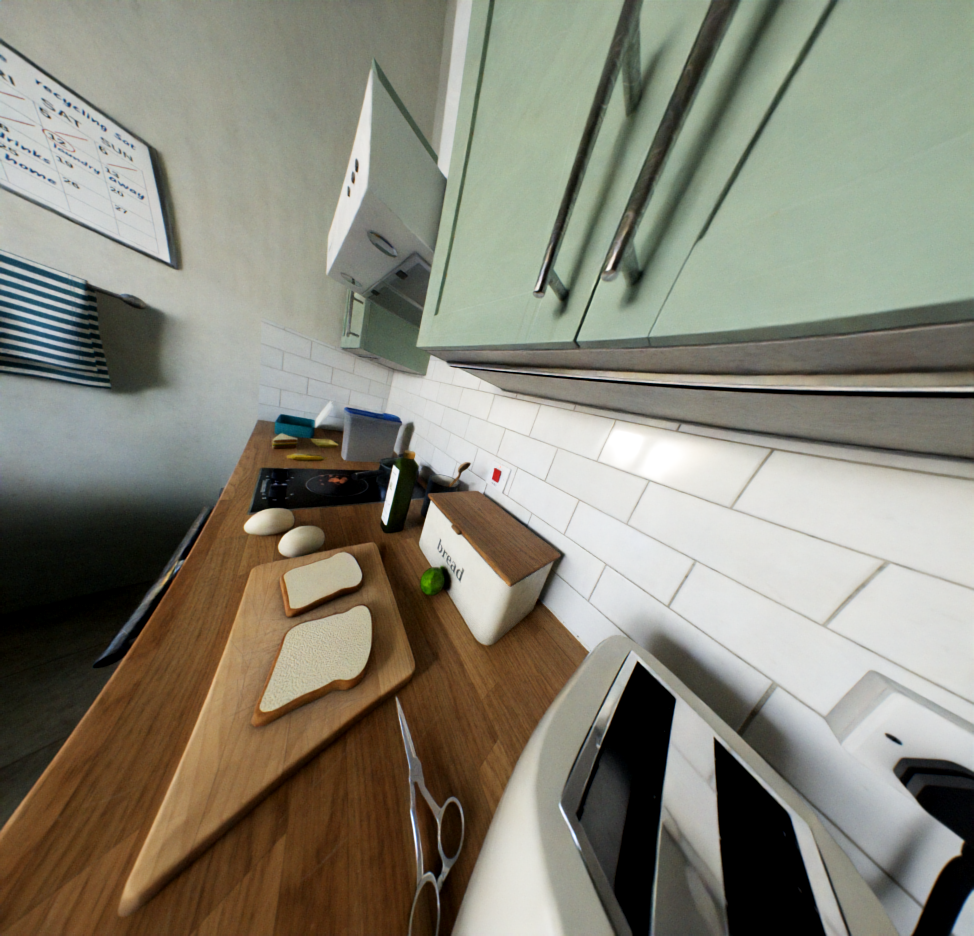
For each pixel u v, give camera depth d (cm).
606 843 19.0
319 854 21.5
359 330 89.5
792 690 30.2
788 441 30.8
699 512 35.6
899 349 12.8
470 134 37.1
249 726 24.7
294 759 23.6
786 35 14.3
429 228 42.4
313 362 118.8
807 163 13.5
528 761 16.4
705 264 14.9
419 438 110.8
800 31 14.0
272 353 108.7
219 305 96.5
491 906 14.6
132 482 100.6
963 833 22.8
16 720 79.8
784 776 30.9
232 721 24.8
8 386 82.8
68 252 80.4
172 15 81.1
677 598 36.9
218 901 19.9
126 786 22.7
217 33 84.9
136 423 95.7
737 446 33.5
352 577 40.9
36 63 74.2
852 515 27.9
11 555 94.6
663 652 38.0
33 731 78.3
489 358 36.4
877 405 18.5
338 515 60.7
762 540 31.6
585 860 13.7
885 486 27.0
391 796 24.3
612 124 20.3
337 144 103.1
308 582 37.8
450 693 32.2
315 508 60.5
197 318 94.7
